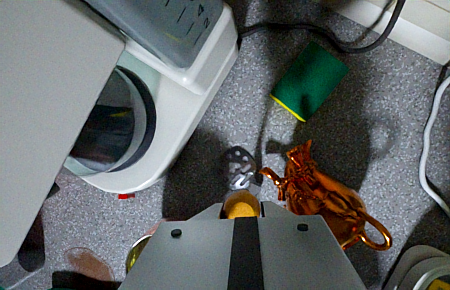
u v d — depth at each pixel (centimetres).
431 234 33.1
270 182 35.2
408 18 29.6
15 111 11.3
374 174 33.5
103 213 38.4
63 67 12.2
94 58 13.6
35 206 16.1
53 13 10.3
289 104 32.0
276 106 34.5
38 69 11.1
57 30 10.9
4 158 12.1
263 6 33.9
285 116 34.4
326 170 34.2
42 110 12.5
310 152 34.3
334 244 12.6
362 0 30.6
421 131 32.6
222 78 32.9
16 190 13.9
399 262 32.9
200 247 13.3
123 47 15.2
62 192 39.0
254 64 34.5
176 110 31.7
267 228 14.6
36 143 13.3
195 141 36.1
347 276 10.4
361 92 33.1
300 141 34.4
